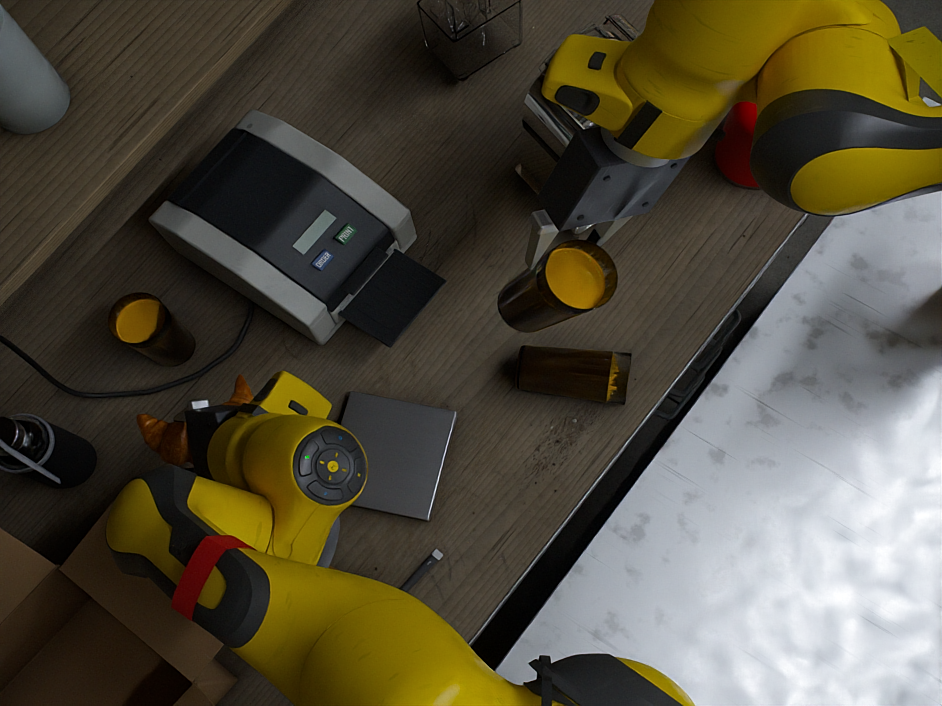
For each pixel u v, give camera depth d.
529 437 1.384
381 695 0.650
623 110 0.799
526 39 1.546
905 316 1.394
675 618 1.306
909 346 1.382
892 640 1.284
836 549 1.317
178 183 1.515
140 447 1.412
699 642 1.297
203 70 0.990
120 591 1.190
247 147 1.358
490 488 1.368
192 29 1.003
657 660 1.294
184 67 0.992
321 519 0.924
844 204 0.720
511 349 1.418
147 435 1.227
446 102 1.525
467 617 1.326
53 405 1.435
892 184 0.708
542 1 1.561
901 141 0.686
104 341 1.456
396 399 1.408
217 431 1.044
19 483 1.408
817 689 1.274
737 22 0.711
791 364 1.385
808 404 1.369
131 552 0.876
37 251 0.950
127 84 0.991
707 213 1.454
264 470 0.934
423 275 1.396
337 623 0.716
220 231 1.327
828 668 1.280
